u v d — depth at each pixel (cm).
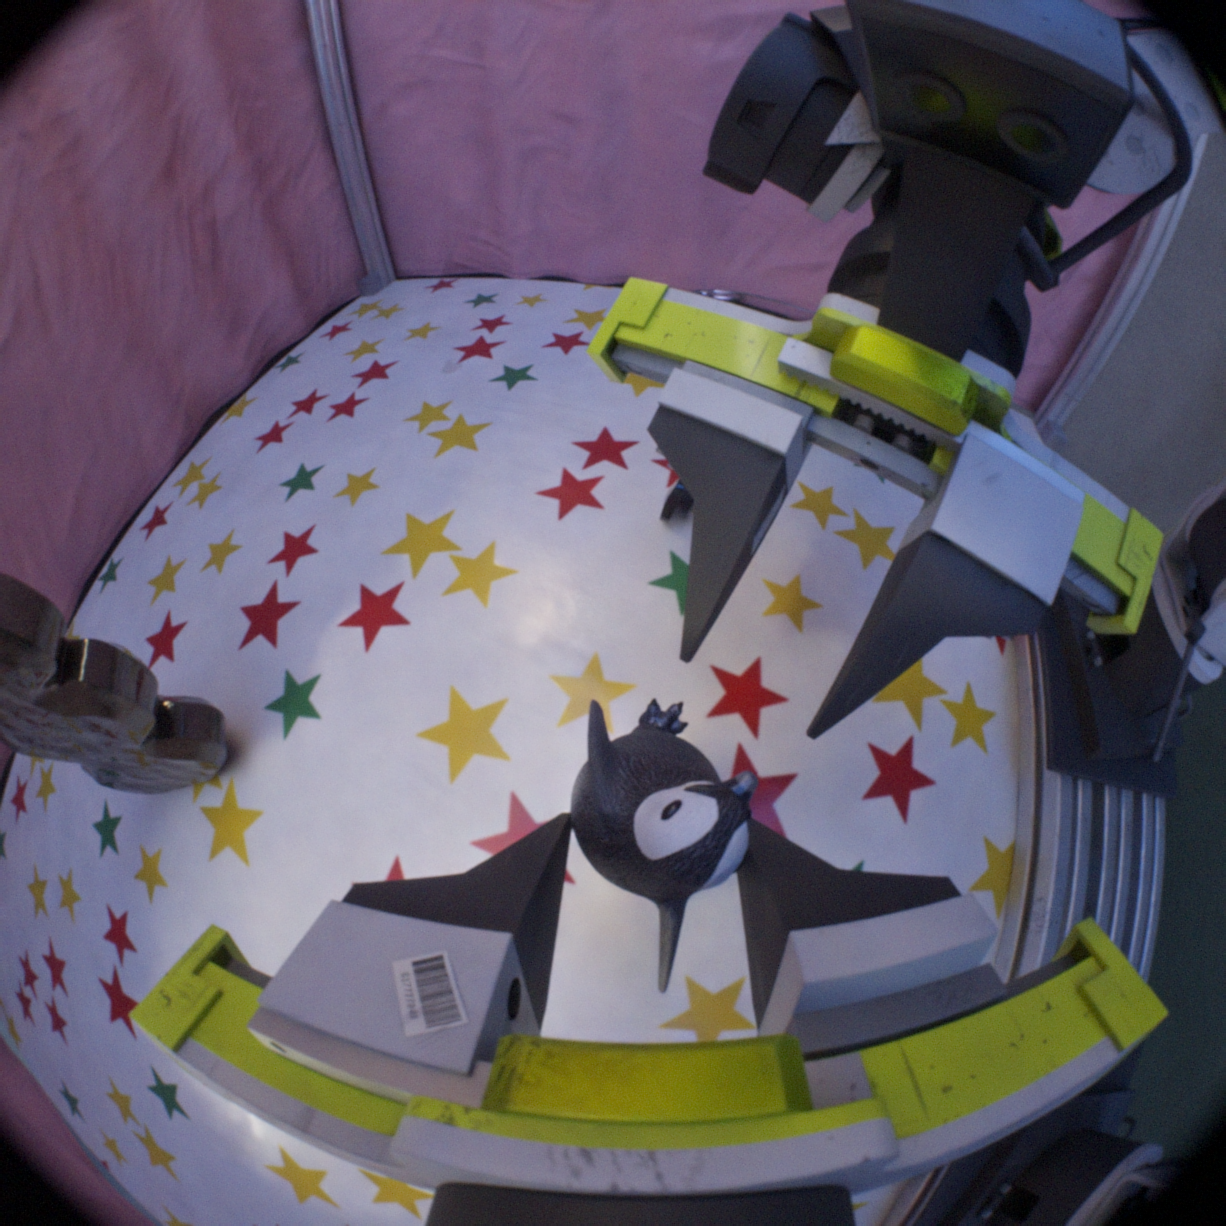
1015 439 9.0
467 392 40.9
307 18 17.0
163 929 17.2
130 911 17.1
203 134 20.2
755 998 7.7
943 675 26.8
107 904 16.8
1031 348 37.3
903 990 5.2
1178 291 21.2
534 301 50.9
